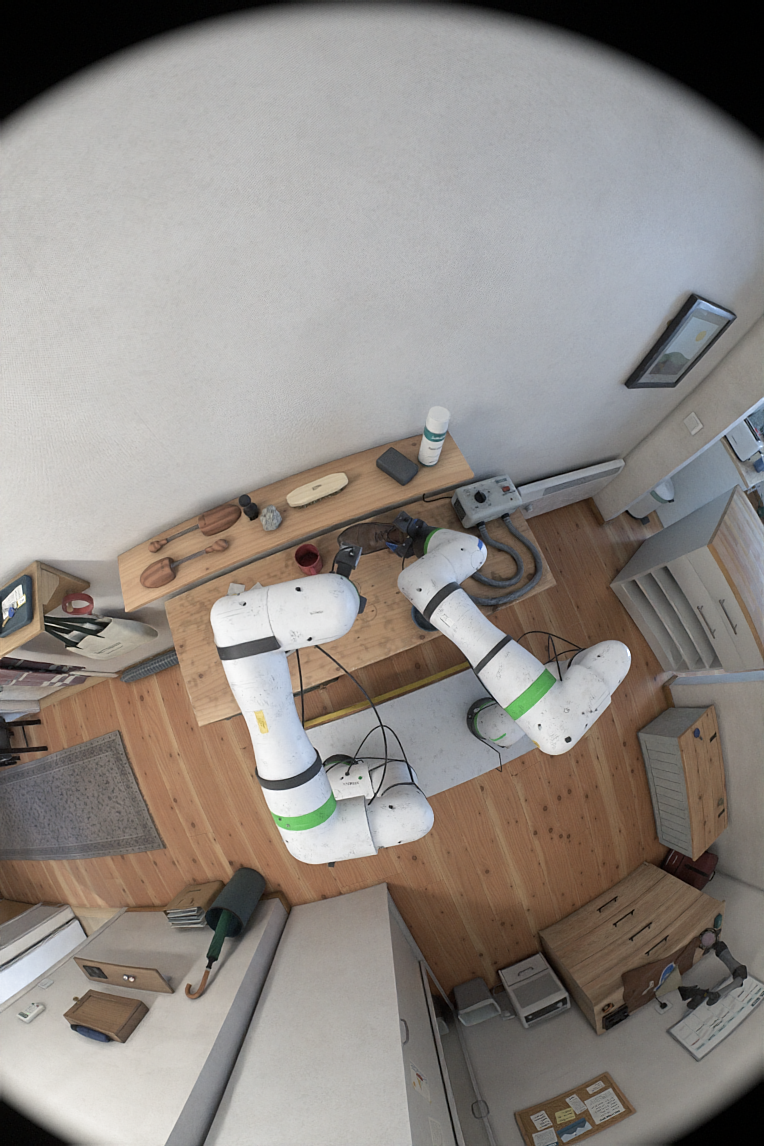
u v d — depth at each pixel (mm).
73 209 106
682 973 685
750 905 762
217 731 1821
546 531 2054
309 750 571
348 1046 542
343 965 1014
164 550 830
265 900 1569
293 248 309
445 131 145
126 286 254
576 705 607
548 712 615
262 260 312
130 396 430
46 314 213
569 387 843
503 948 1538
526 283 449
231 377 502
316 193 230
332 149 166
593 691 610
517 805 1748
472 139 155
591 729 1826
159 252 233
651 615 1820
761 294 306
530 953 1516
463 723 1225
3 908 1183
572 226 302
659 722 1704
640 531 2074
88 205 114
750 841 1018
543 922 1571
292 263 334
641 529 2077
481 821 1734
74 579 789
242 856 1679
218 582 1216
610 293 469
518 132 129
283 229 274
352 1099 301
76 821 1653
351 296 425
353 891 1648
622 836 1678
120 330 312
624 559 2030
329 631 504
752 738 1114
